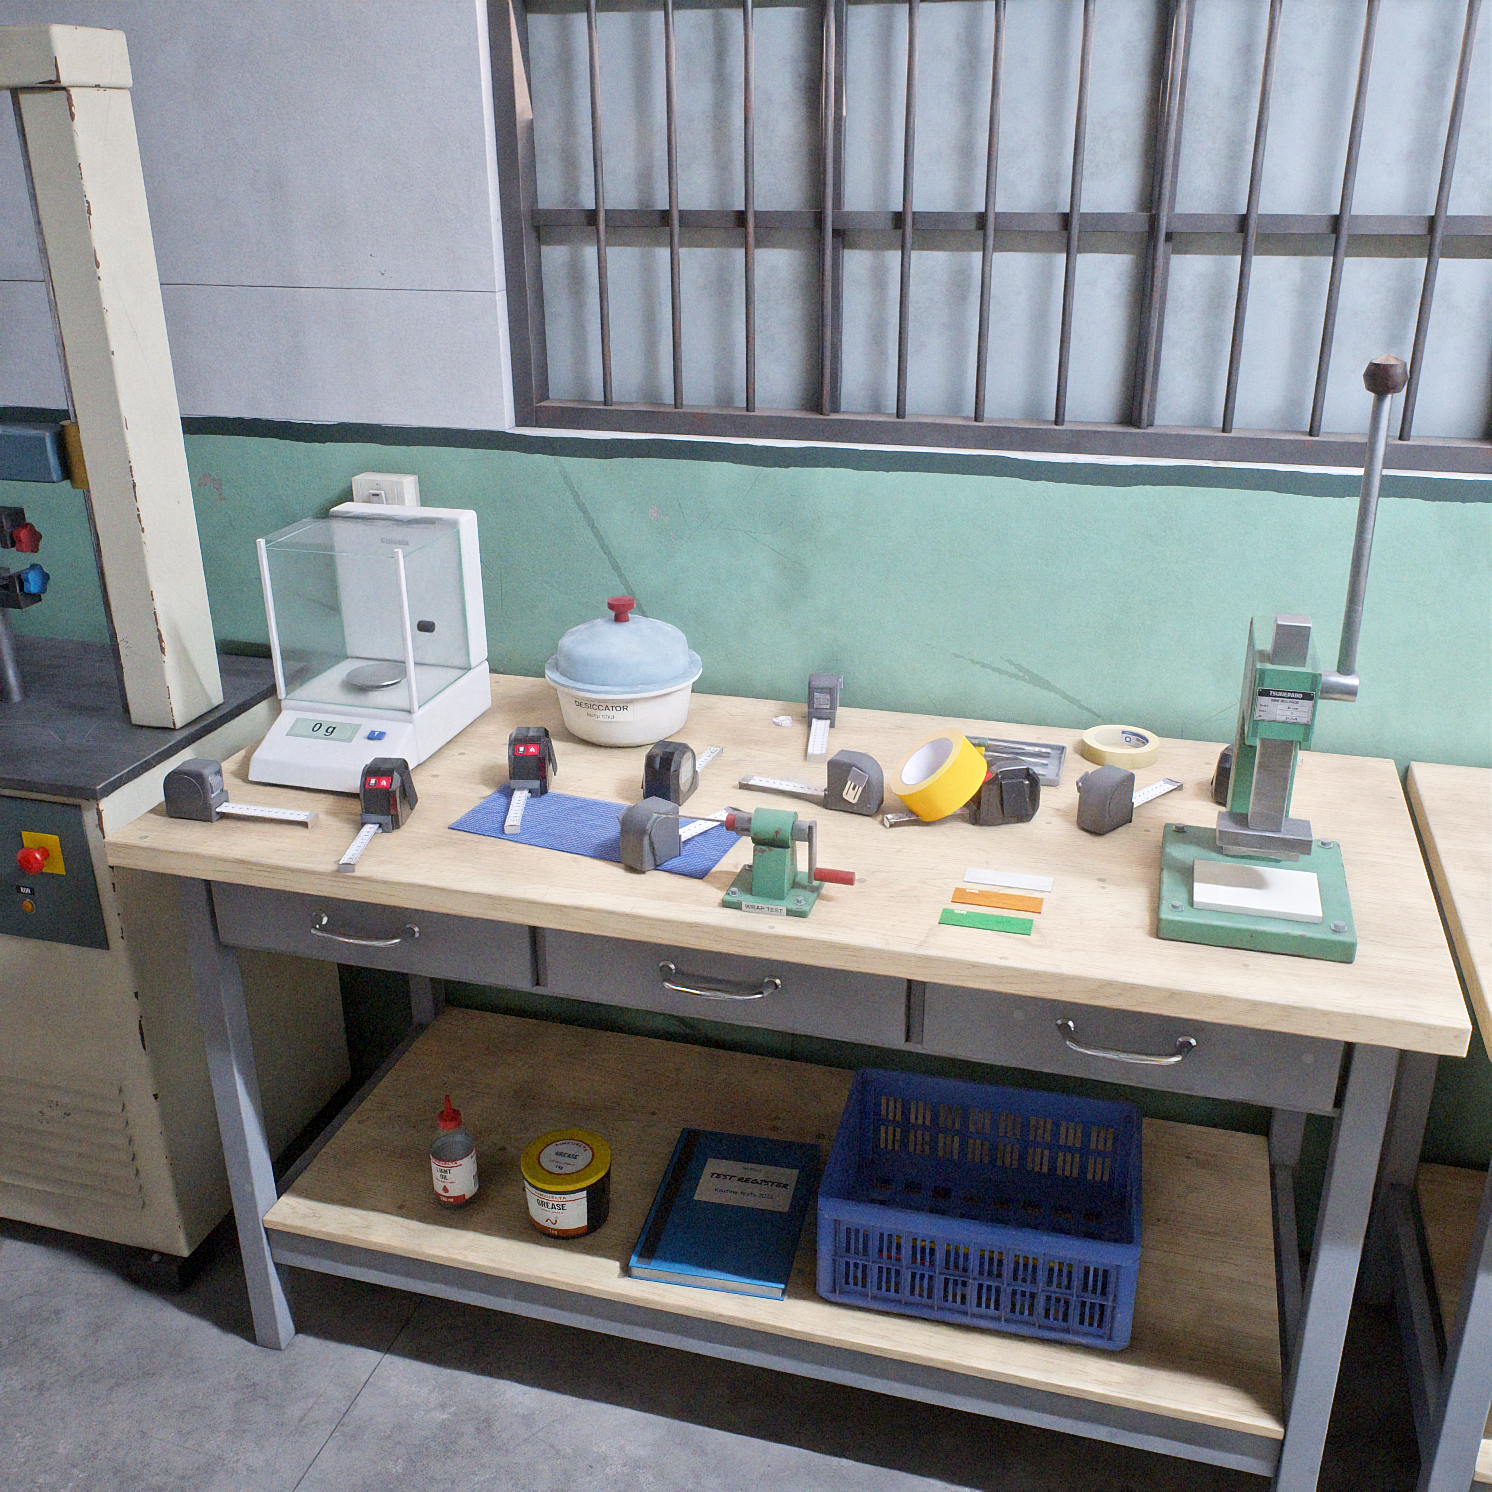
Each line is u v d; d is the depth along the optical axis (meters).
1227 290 1.947
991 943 1.573
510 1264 1.996
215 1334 2.210
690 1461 1.994
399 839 1.814
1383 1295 2.239
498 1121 2.285
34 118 1.847
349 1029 2.749
